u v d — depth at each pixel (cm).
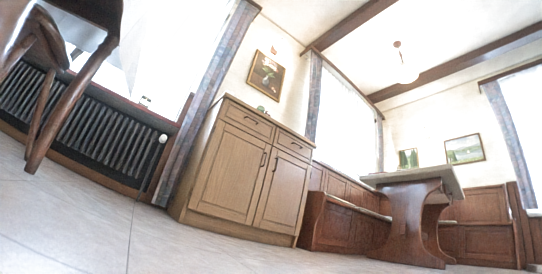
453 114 211.9
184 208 100.8
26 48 41.5
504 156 131.7
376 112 314.2
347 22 209.2
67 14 69.8
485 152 154.9
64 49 55.3
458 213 157.9
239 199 115.1
